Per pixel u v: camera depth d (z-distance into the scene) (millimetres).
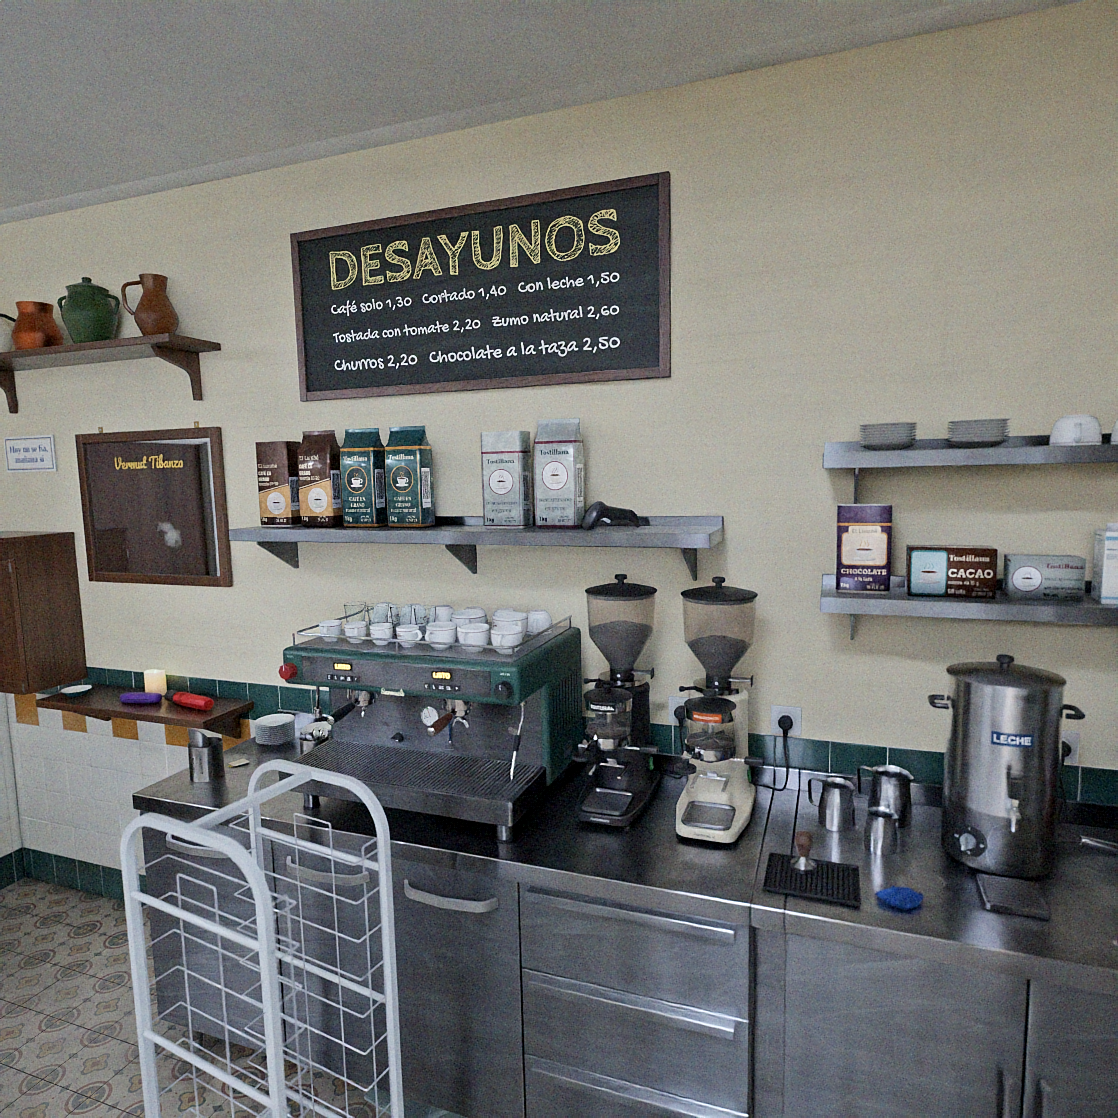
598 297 2201
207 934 2226
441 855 1870
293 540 2420
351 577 2653
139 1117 2169
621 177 2156
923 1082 1535
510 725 2060
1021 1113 1485
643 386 2204
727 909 1620
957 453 1736
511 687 1828
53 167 2567
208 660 2941
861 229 1953
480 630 1947
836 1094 1603
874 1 1749
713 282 2100
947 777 1751
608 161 2164
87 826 3307
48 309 2875
